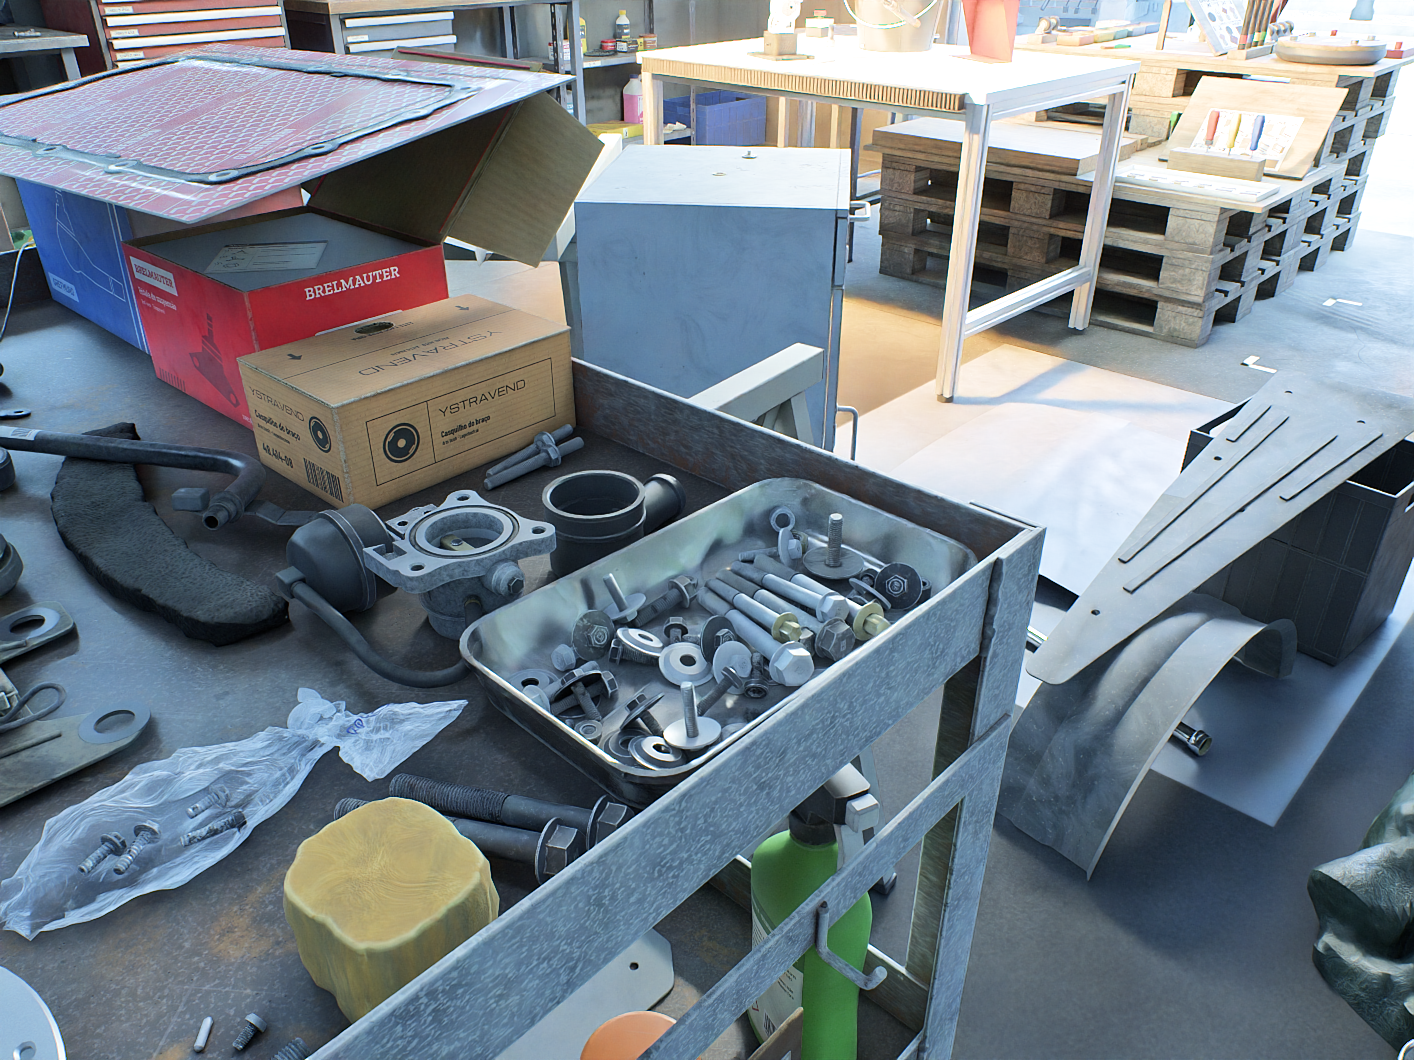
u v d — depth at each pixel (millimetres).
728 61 3108
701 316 1846
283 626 567
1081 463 2537
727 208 1750
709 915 870
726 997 457
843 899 515
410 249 810
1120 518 2350
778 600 558
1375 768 1734
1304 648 1991
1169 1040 1319
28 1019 328
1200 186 3295
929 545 584
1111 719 1571
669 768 457
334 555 544
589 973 386
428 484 701
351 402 638
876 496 616
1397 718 1840
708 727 480
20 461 738
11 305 1025
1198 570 1722
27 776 460
